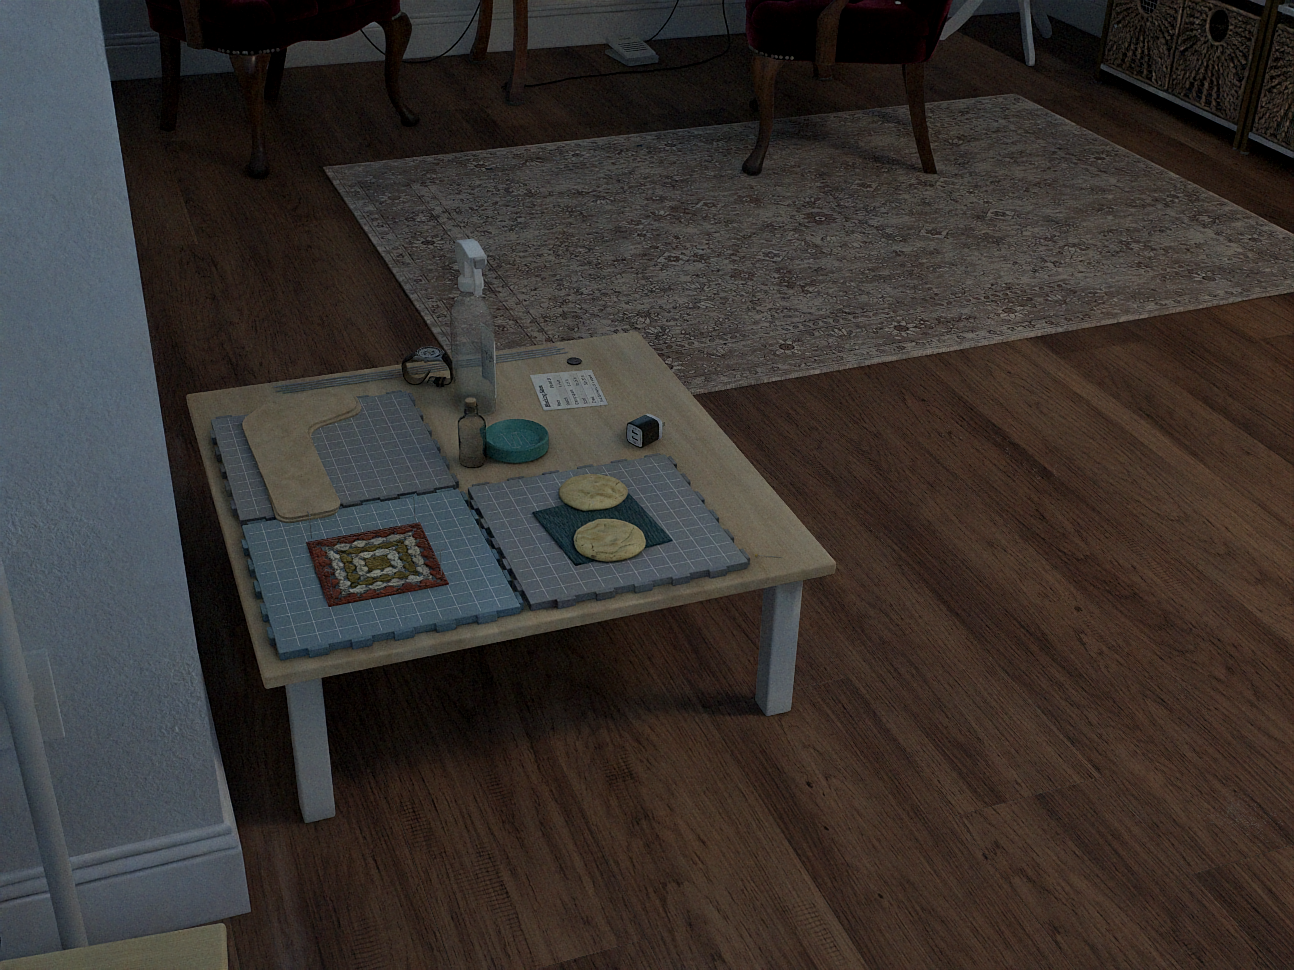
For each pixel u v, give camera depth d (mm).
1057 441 2876
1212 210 3920
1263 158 4297
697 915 1850
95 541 1543
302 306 3292
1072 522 2634
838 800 2028
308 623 1864
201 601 2369
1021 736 2149
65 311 1420
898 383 3061
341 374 2450
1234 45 4292
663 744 2114
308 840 1939
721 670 2258
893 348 3182
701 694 2209
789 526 2102
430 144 4207
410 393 2376
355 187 3893
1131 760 2112
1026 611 2406
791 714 2176
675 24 5174
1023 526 2618
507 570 1977
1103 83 4879
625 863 1920
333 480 2149
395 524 2057
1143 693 2239
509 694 2197
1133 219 3851
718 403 2968
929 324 3287
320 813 1962
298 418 2282
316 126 4309
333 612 1884
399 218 3722
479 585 1942
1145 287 3488
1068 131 4436
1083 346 3229
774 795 2033
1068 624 2380
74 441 1484
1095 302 3410
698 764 2081
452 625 1877
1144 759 2115
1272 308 3423
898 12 3838
